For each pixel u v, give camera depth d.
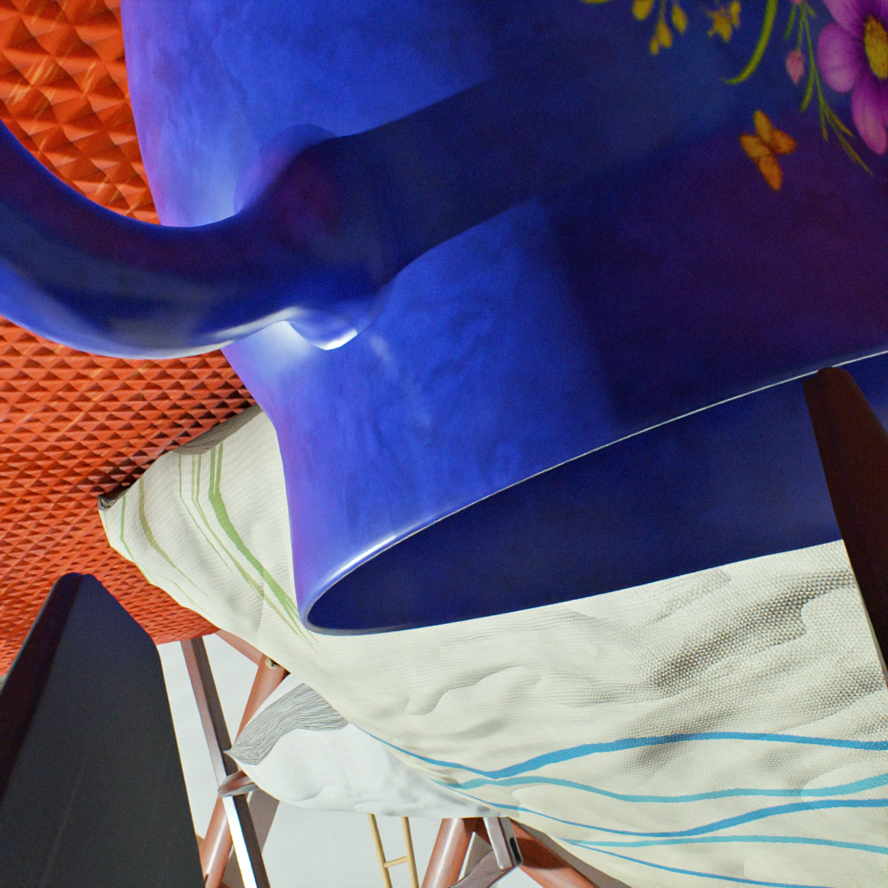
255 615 0.442
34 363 0.353
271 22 0.118
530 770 0.418
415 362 0.113
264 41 0.119
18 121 0.235
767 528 0.190
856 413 0.077
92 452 0.449
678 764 0.365
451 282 0.112
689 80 0.109
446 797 0.794
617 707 0.349
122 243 0.097
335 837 1.592
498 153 0.110
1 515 0.486
